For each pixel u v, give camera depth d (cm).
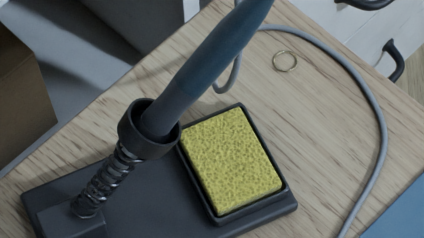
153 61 65.4
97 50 97.9
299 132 62.8
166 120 49.6
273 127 63.0
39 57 97.6
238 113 60.3
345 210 60.4
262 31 66.3
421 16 131.7
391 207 60.1
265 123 63.2
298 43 65.8
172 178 60.3
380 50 127.7
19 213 60.7
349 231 59.8
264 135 62.8
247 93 64.2
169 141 51.3
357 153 62.1
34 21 99.5
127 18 93.2
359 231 59.7
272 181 58.2
